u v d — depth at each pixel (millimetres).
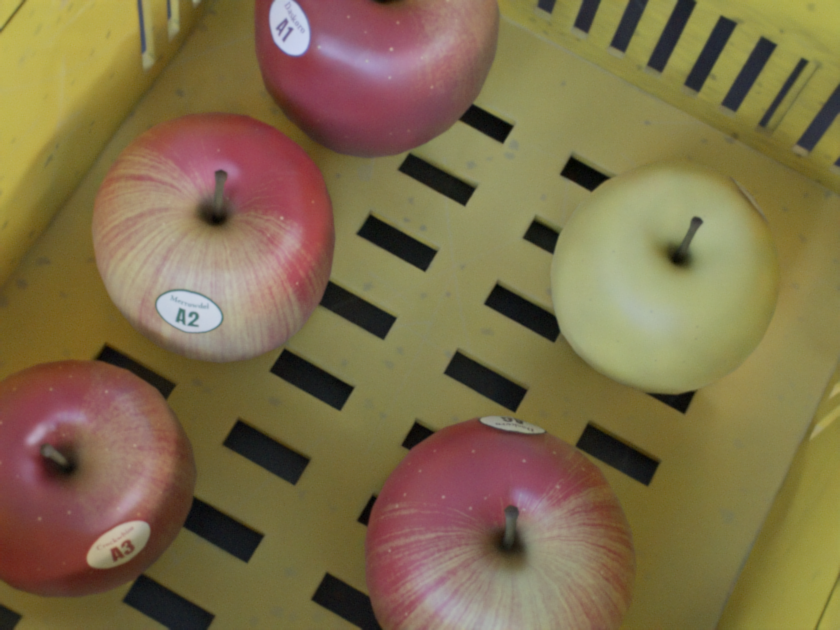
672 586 533
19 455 455
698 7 549
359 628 515
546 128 595
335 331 553
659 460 552
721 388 564
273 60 528
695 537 541
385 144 542
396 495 469
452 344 557
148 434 463
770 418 562
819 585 422
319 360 548
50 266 549
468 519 458
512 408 567
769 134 593
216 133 496
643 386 527
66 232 554
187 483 476
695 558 538
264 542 521
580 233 516
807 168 596
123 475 454
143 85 572
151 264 482
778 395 565
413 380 550
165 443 467
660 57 632
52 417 460
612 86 606
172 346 504
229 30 594
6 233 521
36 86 481
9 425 456
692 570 537
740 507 547
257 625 511
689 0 644
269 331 500
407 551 458
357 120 528
